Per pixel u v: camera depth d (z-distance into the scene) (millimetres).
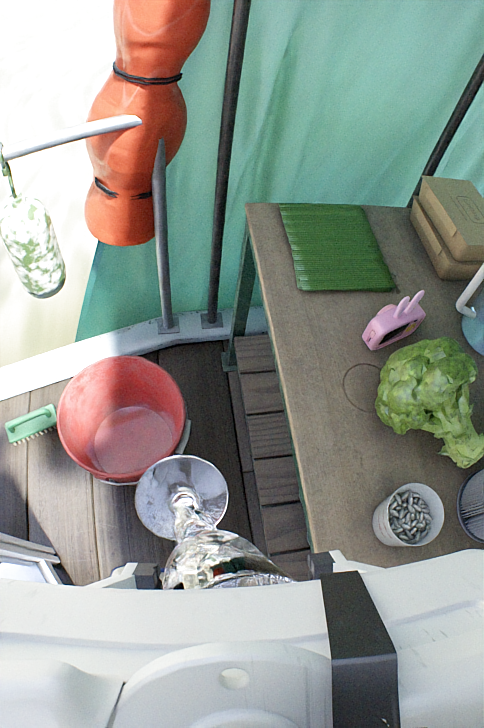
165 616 111
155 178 726
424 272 699
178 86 615
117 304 1239
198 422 1098
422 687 69
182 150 770
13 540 647
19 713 60
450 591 108
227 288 1276
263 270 654
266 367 1006
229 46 526
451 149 809
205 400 1131
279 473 884
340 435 534
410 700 66
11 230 638
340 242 693
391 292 665
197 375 1164
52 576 736
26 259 695
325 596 113
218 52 563
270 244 684
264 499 852
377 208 769
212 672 71
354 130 756
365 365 591
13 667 67
